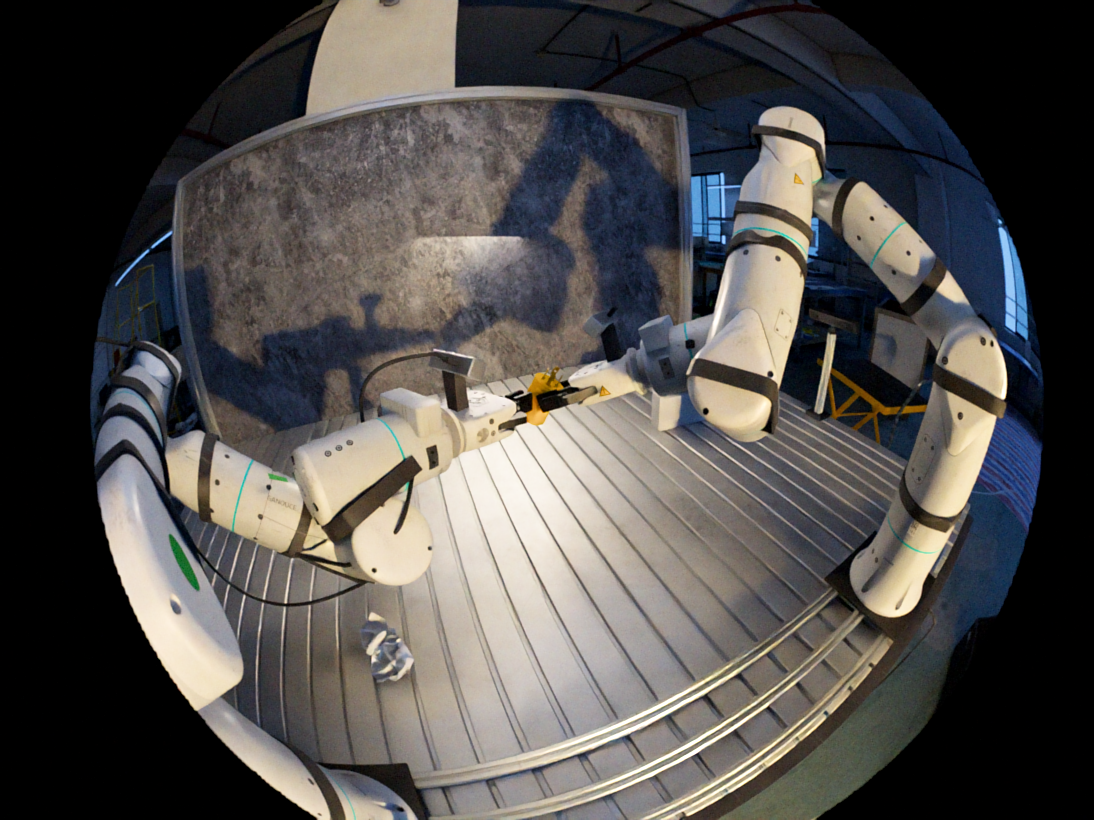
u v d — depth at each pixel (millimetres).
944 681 544
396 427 435
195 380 854
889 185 4077
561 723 368
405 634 488
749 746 291
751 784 237
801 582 509
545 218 1188
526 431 1020
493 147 1023
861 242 392
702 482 791
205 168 582
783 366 390
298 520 388
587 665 438
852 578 454
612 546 640
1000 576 765
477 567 607
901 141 2342
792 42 1498
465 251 1136
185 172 1897
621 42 2583
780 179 377
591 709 376
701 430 973
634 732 340
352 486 372
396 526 392
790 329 386
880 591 390
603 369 588
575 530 682
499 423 543
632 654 447
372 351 1140
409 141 916
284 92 2006
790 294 381
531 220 1174
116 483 56
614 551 629
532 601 542
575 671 430
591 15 2010
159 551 71
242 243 810
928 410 330
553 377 663
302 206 862
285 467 904
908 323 2236
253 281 878
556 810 241
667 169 1264
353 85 906
